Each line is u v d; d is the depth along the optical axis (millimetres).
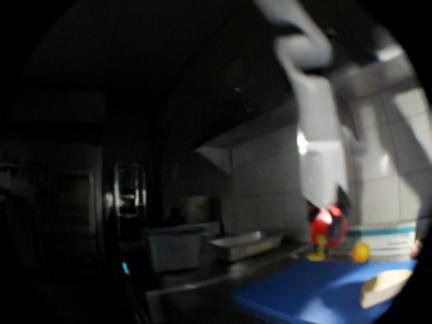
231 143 1292
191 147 1290
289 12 217
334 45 548
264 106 754
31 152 2111
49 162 2304
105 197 2778
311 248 712
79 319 1005
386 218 527
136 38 1602
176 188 2237
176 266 591
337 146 280
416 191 420
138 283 471
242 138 1195
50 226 1653
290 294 334
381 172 566
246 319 286
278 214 1020
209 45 1769
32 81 1623
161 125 2882
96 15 1124
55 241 1890
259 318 283
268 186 1096
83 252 2387
